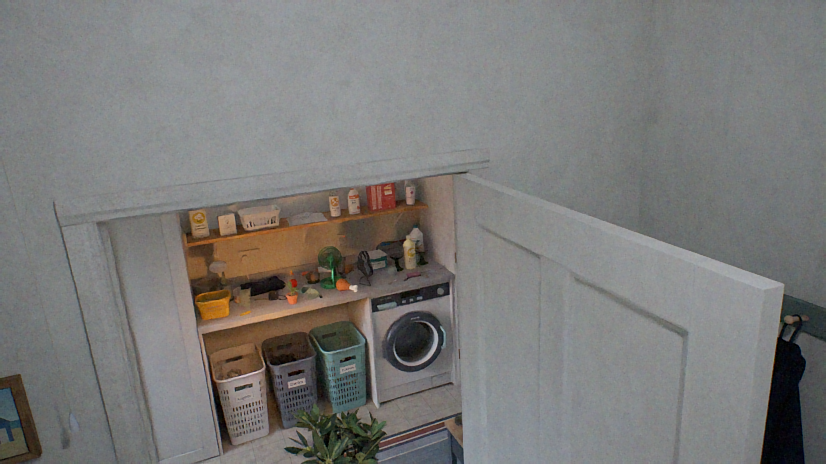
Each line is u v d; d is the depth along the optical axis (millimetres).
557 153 1797
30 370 1346
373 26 1466
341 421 2295
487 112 1661
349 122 1503
